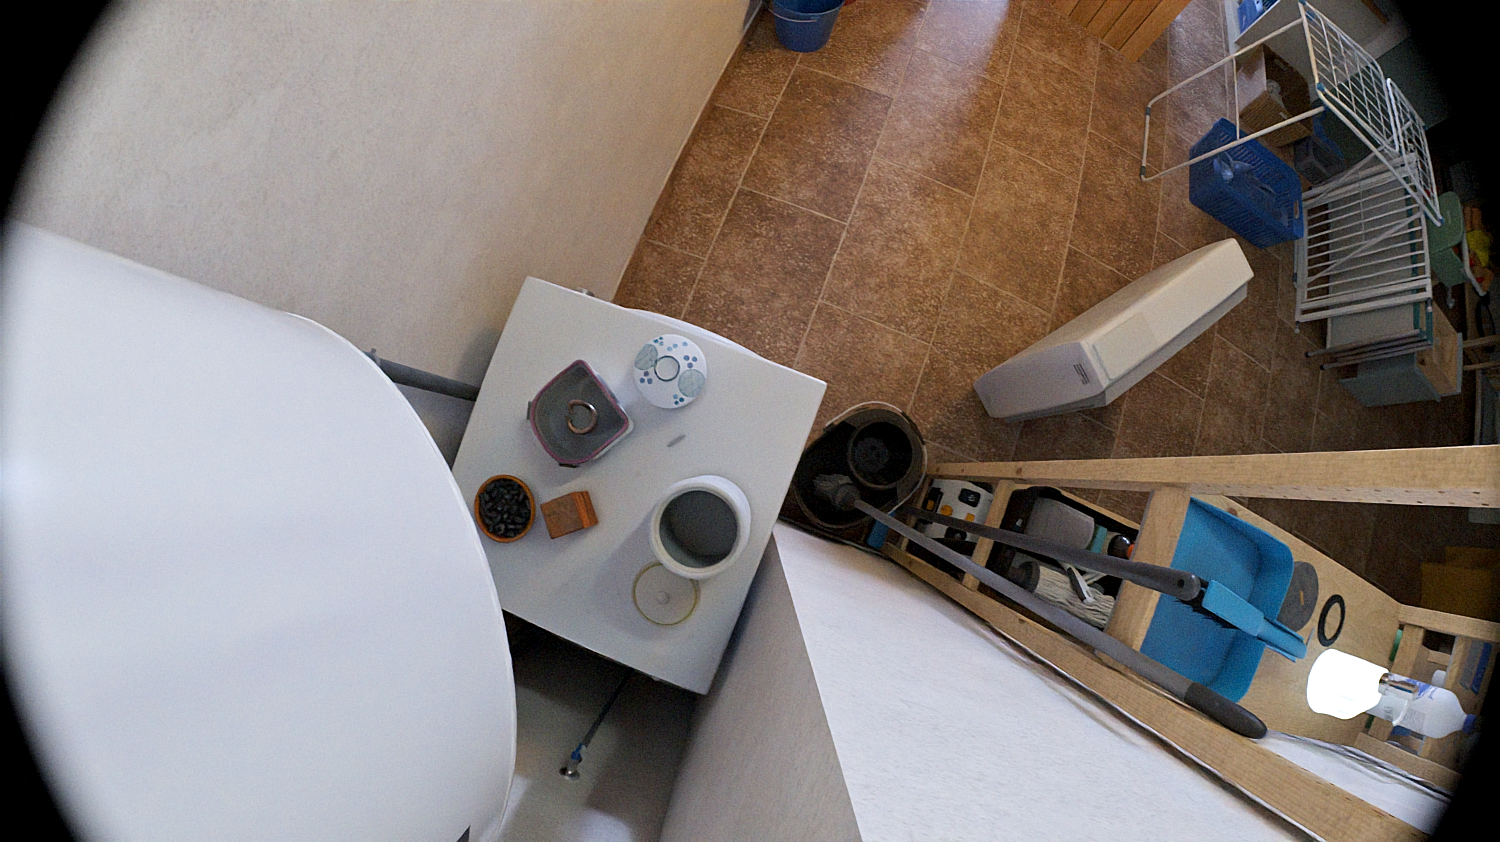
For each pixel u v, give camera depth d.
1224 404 1.800
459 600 0.279
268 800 0.115
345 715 0.166
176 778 0.084
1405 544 1.767
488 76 0.723
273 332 0.234
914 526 1.727
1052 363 1.231
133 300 0.135
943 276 1.820
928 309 1.816
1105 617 0.993
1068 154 1.838
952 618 0.877
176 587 0.109
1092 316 1.267
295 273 0.538
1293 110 1.708
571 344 0.962
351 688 0.175
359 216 0.610
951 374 1.808
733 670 0.900
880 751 0.270
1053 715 0.442
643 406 0.958
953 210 1.829
